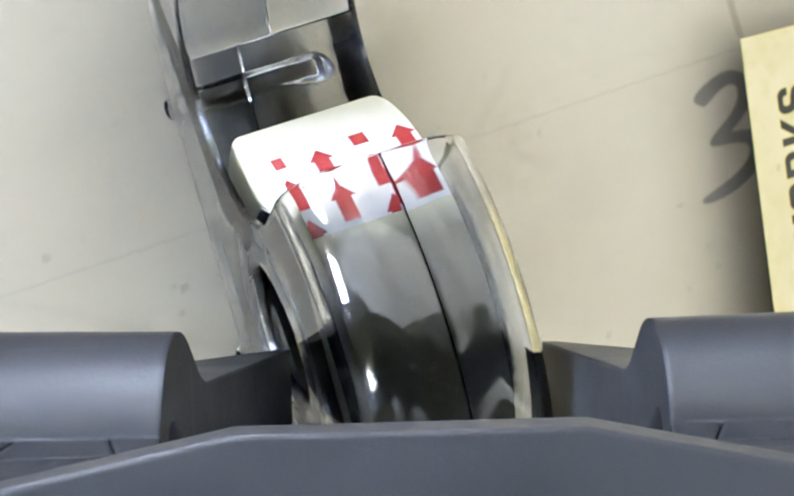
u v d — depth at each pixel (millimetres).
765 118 331
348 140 267
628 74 331
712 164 339
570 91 329
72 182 306
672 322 208
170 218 312
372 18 316
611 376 231
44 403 203
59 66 303
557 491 163
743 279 345
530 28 325
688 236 340
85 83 304
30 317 308
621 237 336
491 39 323
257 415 254
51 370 205
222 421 233
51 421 203
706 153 338
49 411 203
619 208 335
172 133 310
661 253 339
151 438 202
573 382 255
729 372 203
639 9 330
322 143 267
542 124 328
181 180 312
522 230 331
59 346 207
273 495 163
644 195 336
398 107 320
